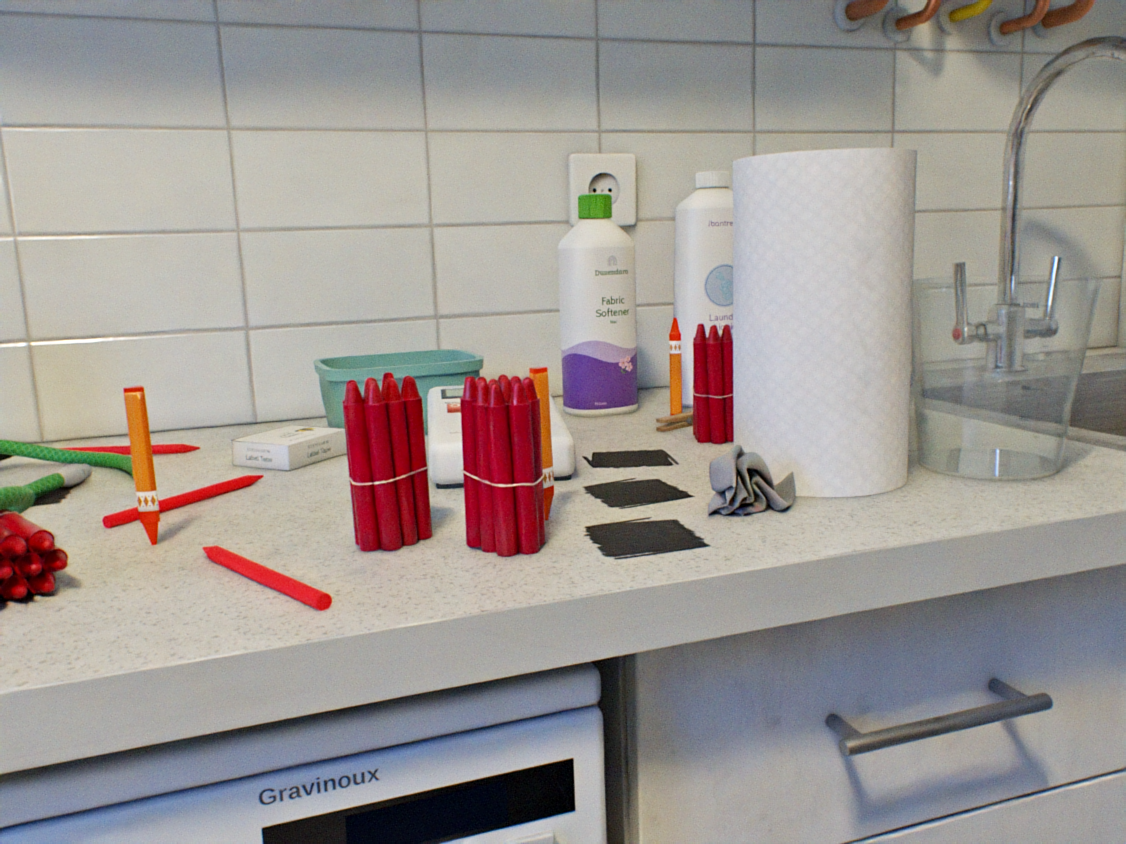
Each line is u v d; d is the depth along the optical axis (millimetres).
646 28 1113
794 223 643
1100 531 613
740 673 595
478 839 528
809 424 662
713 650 585
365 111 1023
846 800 638
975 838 682
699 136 1156
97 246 958
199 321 1000
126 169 957
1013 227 1173
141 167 961
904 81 1239
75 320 962
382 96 1027
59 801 454
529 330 1121
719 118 1161
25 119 922
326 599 492
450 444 722
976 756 671
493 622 483
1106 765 715
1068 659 686
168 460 865
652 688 575
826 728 623
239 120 984
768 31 1165
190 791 476
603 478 743
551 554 566
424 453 593
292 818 491
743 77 1163
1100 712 705
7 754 417
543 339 1129
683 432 909
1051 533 599
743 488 622
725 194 1015
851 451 662
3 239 931
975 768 672
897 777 650
